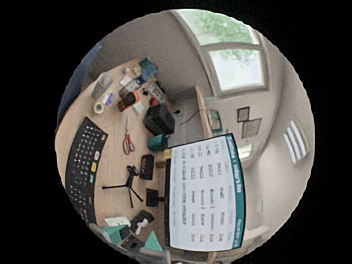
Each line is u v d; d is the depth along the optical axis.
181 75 0.809
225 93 1.024
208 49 0.580
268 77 0.637
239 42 0.414
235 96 0.993
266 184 1.795
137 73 0.518
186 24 0.323
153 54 0.579
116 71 0.336
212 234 0.196
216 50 0.576
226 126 1.439
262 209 1.620
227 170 0.320
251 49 0.423
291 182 0.610
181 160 0.426
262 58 0.456
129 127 0.438
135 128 0.480
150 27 0.280
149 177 0.414
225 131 1.534
